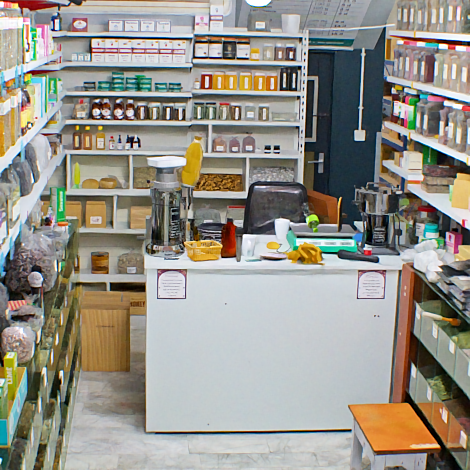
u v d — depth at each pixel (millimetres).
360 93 8321
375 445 4465
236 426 5318
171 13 7006
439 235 5794
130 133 7167
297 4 7513
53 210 5865
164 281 5110
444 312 4893
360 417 4791
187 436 5291
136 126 7161
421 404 4823
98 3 6946
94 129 7136
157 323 5155
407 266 5055
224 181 7187
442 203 5039
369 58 8280
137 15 7006
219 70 7133
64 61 6675
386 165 6121
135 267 7136
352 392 5340
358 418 4778
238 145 6999
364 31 7968
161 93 6842
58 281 5267
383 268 5195
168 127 7184
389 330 5285
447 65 4914
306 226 5562
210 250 5326
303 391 5312
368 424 4706
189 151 5299
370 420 4755
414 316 4983
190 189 5332
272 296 5183
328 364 5293
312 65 8323
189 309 5156
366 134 8414
